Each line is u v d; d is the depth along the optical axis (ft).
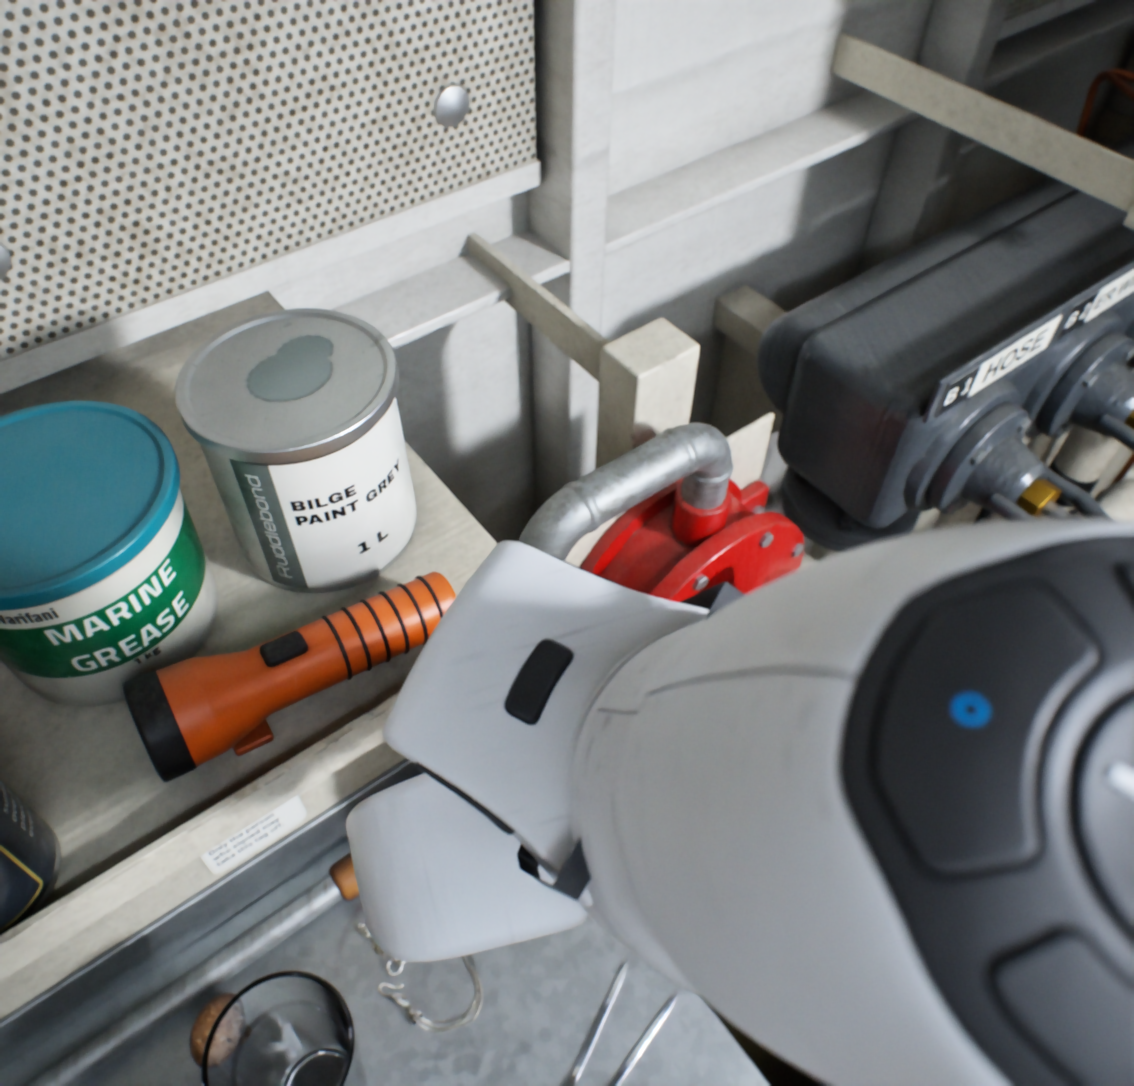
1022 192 3.292
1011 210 3.158
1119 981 0.298
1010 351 2.483
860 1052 0.353
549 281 2.848
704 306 3.642
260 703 1.485
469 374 3.060
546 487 3.589
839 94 3.338
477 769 0.742
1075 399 2.825
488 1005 2.287
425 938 0.877
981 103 2.844
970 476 2.625
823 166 3.550
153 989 2.309
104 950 2.171
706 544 2.307
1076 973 0.298
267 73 1.959
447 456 3.250
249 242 2.174
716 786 0.419
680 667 0.532
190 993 2.239
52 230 1.890
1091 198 3.157
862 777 0.341
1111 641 0.338
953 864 0.315
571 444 3.265
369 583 1.775
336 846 2.537
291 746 1.553
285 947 2.374
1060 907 0.306
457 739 0.753
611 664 0.765
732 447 2.582
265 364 1.598
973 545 0.382
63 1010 2.199
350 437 1.499
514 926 0.887
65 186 1.854
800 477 3.221
